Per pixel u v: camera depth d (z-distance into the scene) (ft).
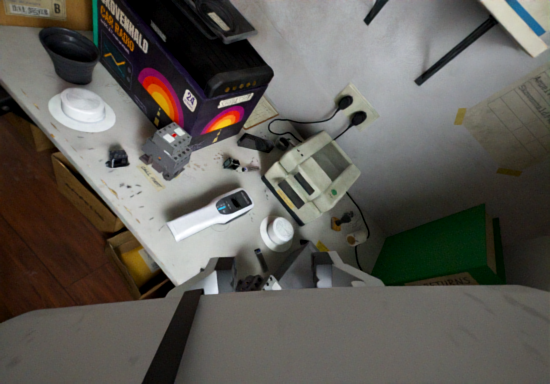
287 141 2.926
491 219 2.395
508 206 2.449
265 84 2.133
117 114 1.996
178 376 0.214
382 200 3.099
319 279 0.431
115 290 3.438
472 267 1.857
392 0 2.255
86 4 2.067
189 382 0.208
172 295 0.357
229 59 1.756
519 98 2.093
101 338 0.259
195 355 0.231
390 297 0.293
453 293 0.299
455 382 0.202
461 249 2.089
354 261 2.656
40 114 1.711
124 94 2.118
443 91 2.322
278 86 3.214
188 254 1.761
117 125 1.951
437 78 2.306
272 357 0.224
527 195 2.340
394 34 2.340
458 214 2.555
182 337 0.227
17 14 1.860
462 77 2.217
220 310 0.282
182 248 1.759
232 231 2.033
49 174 3.692
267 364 0.218
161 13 1.616
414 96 2.452
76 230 3.533
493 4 1.434
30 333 0.275
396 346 0.232
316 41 2.729
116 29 1.823
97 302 3.294
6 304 2.920
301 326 0.255
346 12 2.473
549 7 1.463
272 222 2.181
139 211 1.728
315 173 2.202
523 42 1.434
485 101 2.203
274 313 0.273
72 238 3.470
